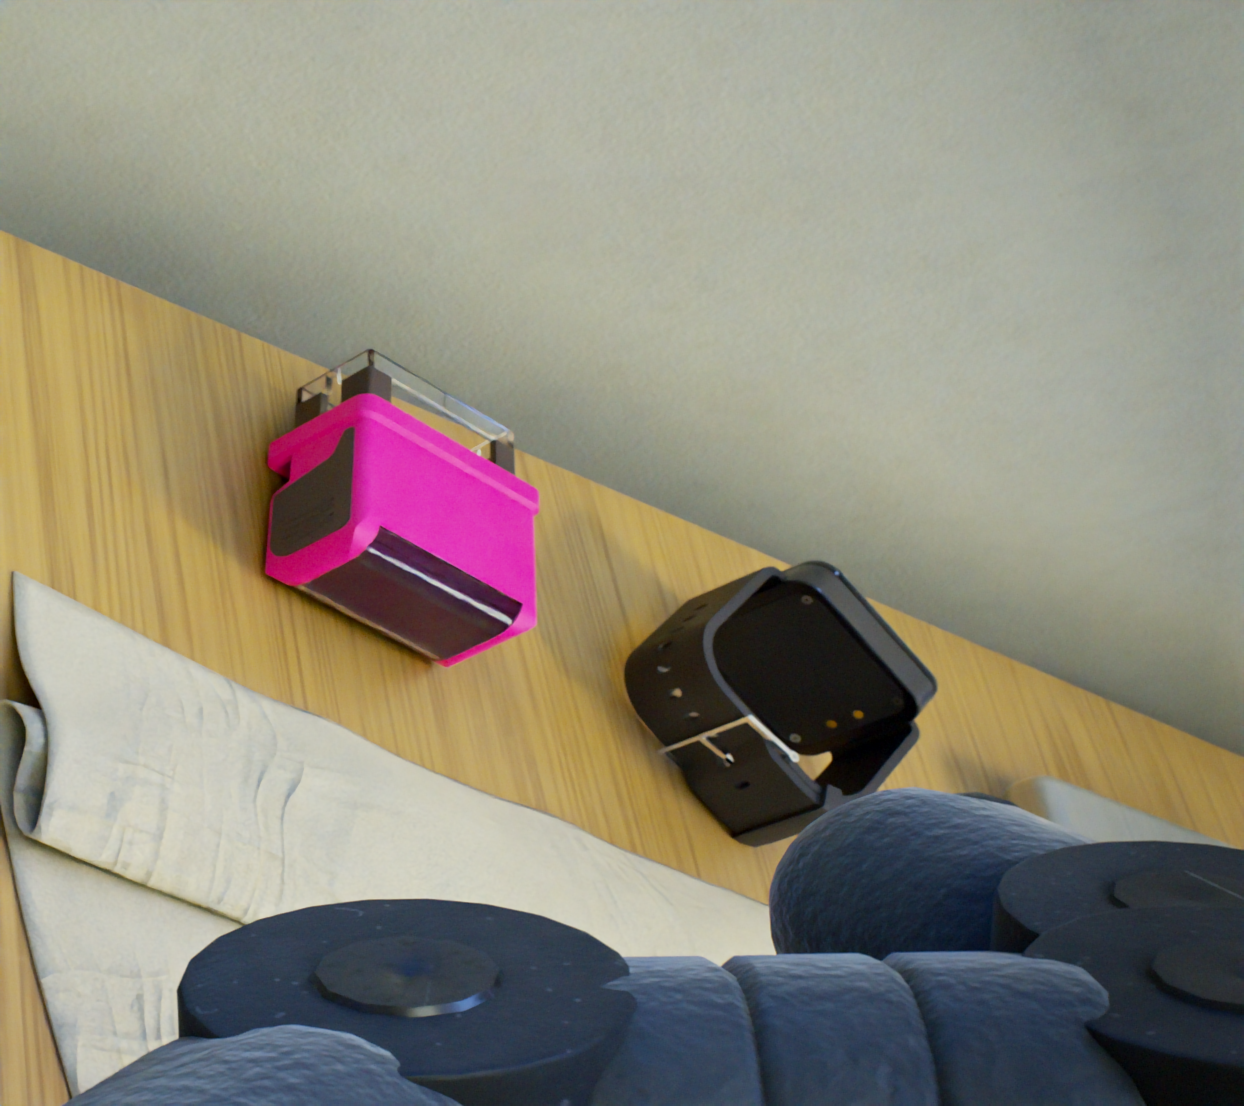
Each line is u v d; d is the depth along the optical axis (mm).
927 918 188
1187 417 709
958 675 749
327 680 543
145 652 507
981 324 661
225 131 569
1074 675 844
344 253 611
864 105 580
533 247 616
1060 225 626
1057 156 602
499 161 586
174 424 559
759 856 619
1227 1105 130
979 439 710
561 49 555
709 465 710
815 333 658
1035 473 729
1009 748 744
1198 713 878
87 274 569
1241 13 563
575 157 587
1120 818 715
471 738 567
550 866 537
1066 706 787
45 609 494
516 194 597
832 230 620
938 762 709
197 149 573
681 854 596
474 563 552
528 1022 133
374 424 555
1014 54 569
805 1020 134
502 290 630
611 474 709
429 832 510
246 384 587
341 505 540
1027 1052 132
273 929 146
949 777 709
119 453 540
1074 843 191
